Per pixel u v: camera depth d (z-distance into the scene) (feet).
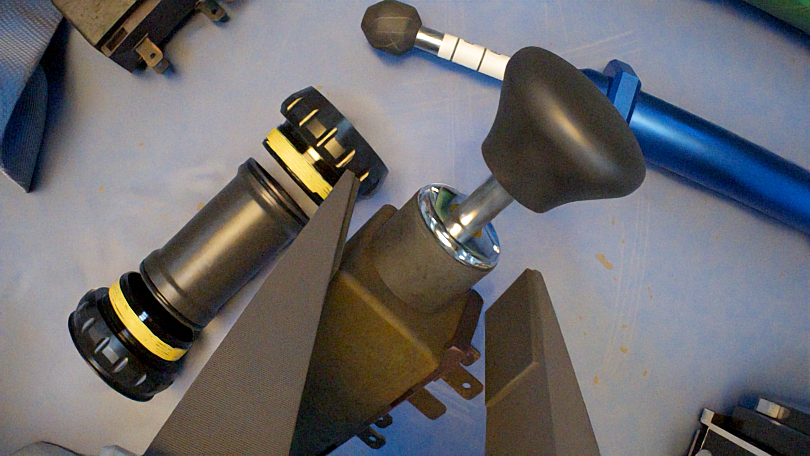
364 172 0.706
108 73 0.823
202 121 0.824
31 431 0.803
